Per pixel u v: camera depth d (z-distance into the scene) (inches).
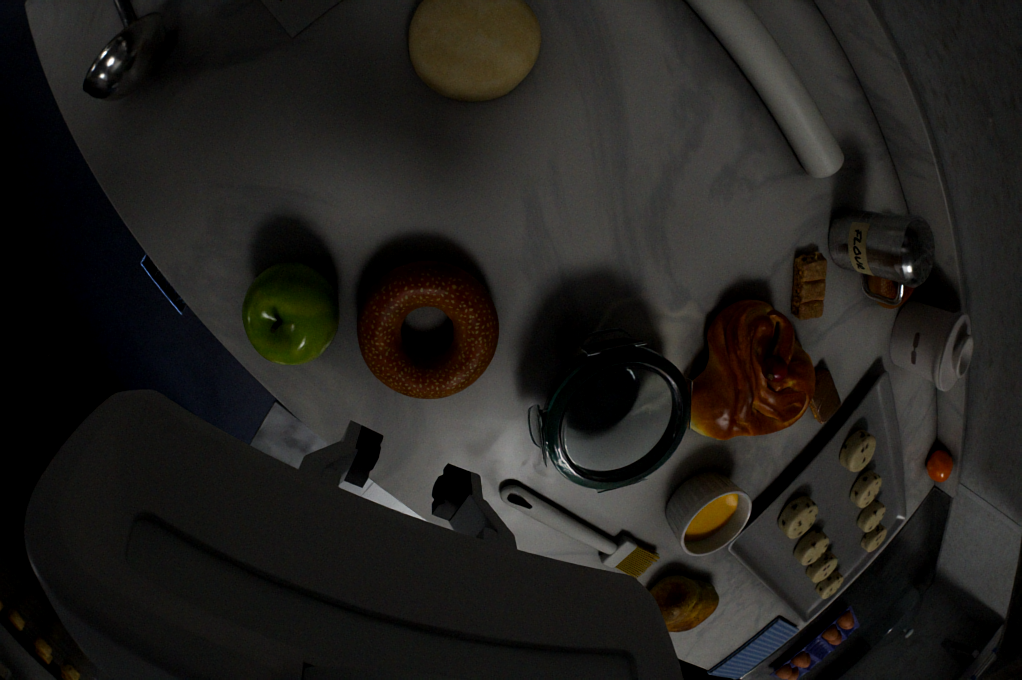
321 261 11.01
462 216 11.49
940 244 13.95
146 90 7.69
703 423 13.96
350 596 3.10
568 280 12.68
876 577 28.15
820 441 17.77
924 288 16.83
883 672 31.21
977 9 4.51
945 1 5.64
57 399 30.16
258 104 9.11
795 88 10.33
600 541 15.72
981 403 16.69
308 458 4.61
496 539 5.42
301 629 2.57
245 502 3.18
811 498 19.09
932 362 14.30
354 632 2.87
